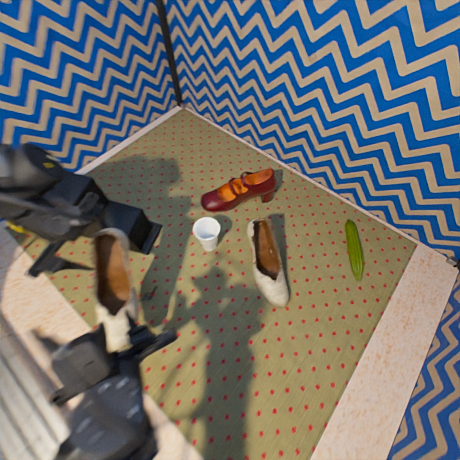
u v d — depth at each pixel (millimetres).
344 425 526
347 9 483
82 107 763
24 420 493
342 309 644
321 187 845
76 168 861
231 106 874
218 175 865
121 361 310
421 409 502
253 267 698
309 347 599
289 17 559
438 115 503
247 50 684
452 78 452
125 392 229
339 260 711
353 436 517
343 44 527
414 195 655
